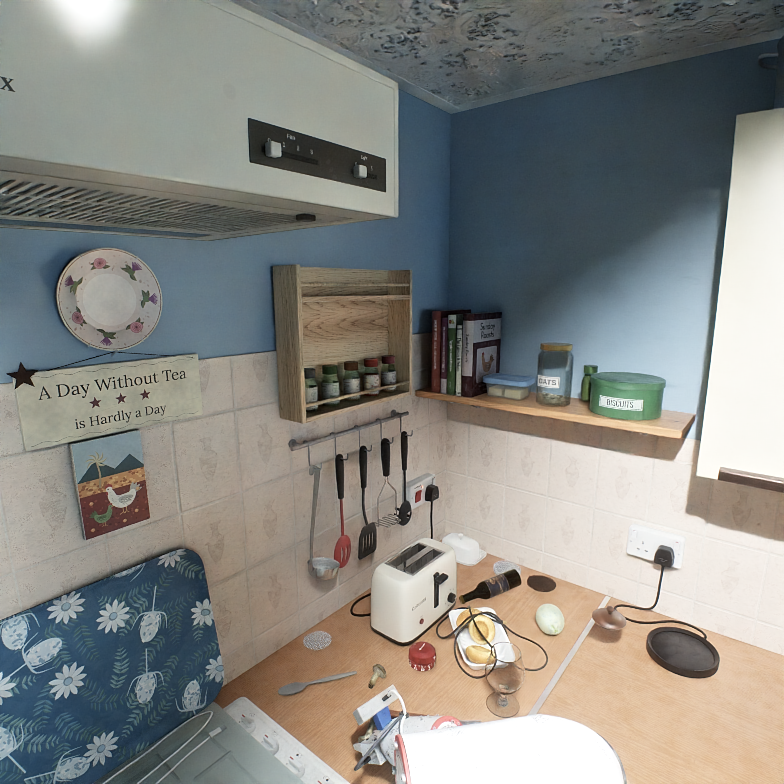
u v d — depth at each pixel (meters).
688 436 1.319
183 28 0.438
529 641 1.328
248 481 1.158
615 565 1.493
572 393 1.503
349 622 1.412
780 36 1.050
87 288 0.839
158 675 0.993
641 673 1.204
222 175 0.489
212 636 1.078
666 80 1.214
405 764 0.442
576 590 1.556
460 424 1.768
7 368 0.771
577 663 1.244
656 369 1.343
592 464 1.490
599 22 1.032
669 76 1.208
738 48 1.110
